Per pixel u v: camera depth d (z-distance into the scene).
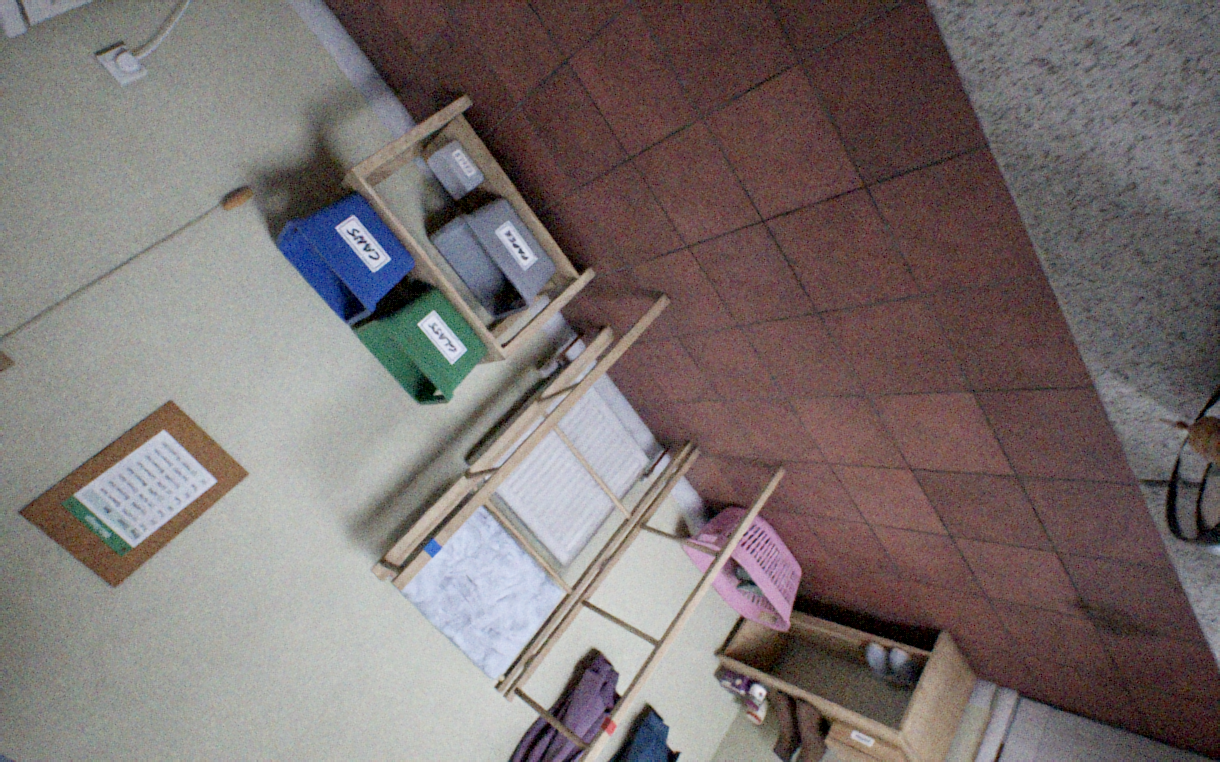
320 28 2.219
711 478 2.830
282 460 2.082
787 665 3.139
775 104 1.423
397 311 1.970
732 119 1.519
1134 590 1.727
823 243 1.596
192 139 2.001
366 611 2.194
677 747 2.884
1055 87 0.296
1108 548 1.685
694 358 2.287
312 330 2.157
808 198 1.535
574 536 2.548
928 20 1.130
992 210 1.283
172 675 1.885
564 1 1.593
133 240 1.901
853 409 1.942
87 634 1.785
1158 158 0.290
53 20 1.831
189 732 1.899
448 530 1.676
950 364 1.603
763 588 2.644
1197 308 0.321
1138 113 0.283
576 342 2.709
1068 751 2.211
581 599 2.348
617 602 2.757
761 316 1.919
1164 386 0.357
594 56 1.650
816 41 1.276
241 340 2.039
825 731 2.627
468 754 2.357
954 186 1.298
